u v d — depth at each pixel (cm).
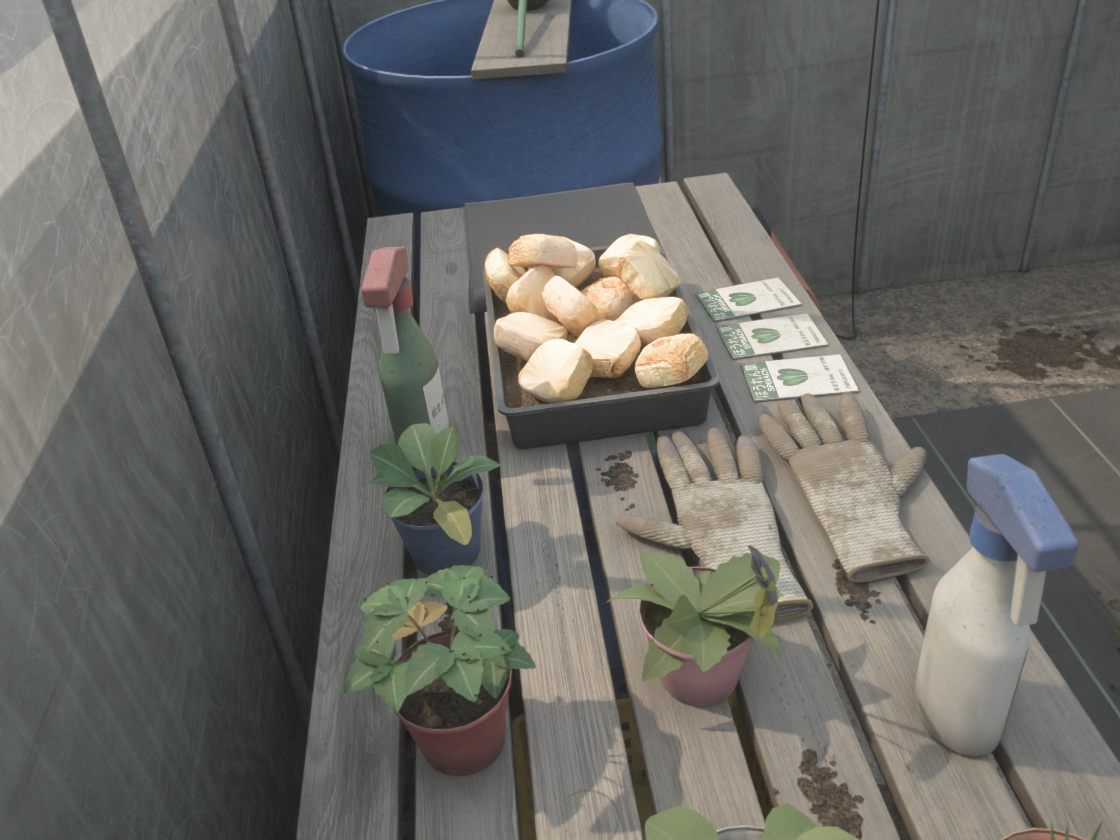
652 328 105.5
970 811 66.3
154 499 94.8
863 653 77.9
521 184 164.8
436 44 200.4
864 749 151.7
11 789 63.7
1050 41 237.6
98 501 82.4
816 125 243.6
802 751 71.2
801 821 59.3
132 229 73.2
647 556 76.7
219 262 127.7
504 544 160.3
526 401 103.7
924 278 267.0
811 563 86.3
